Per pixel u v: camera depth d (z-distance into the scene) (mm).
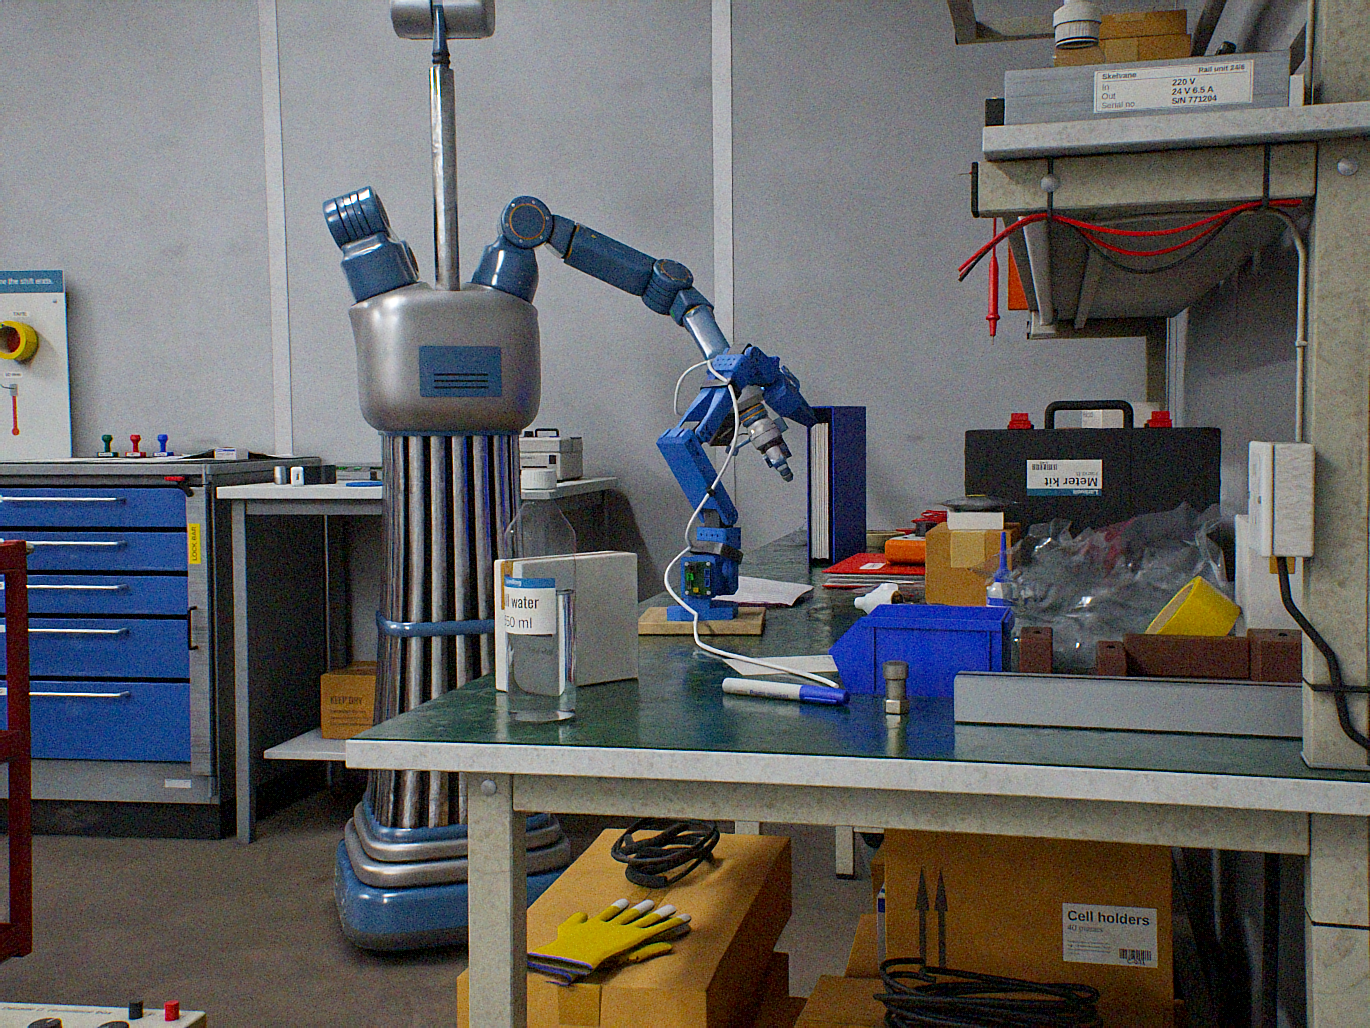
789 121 4215
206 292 4606
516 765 1319
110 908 3532
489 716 1436
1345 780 1182
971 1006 1515
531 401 3252
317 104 4501
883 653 1523
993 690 1376
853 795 1294
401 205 4464
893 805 1287
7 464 4071
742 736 1334
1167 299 2890
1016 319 4115
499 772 1323
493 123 4393
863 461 3094
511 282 3346
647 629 1946
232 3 4539
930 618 1611
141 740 4032
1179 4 3881
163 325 4640
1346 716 1203
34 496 4059
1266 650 1415
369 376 3189
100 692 4049
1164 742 1305
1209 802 1200
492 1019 1372
